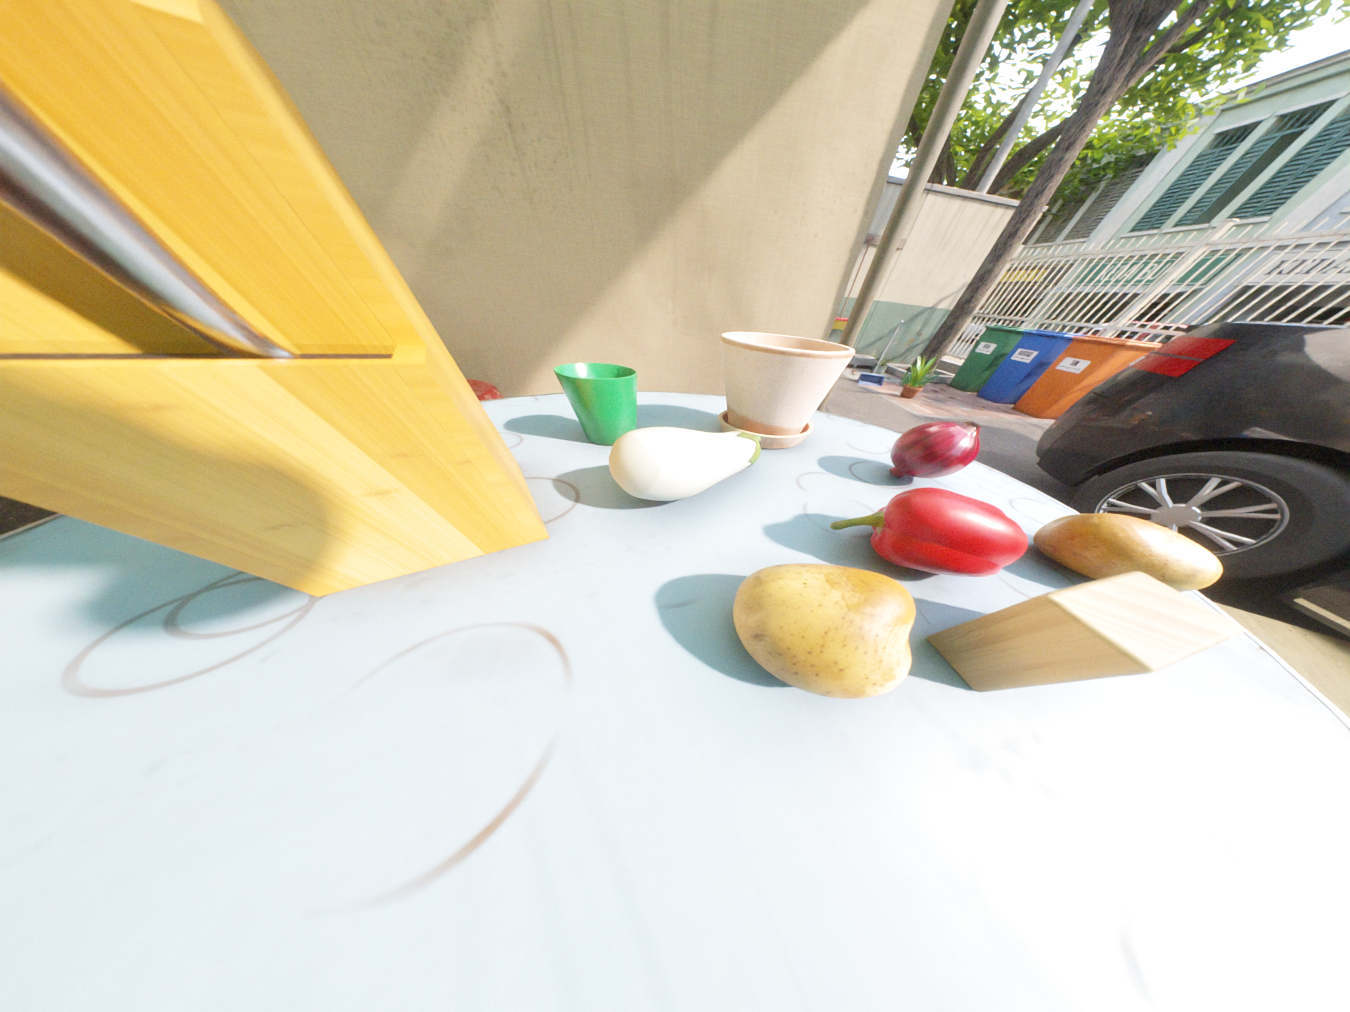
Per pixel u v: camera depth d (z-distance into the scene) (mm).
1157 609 111
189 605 145
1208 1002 83
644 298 772
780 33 484
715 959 81
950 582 206
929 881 96
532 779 106
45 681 116
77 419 77
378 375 97
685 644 152
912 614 123
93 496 90
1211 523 1057
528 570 180
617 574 184
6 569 150
